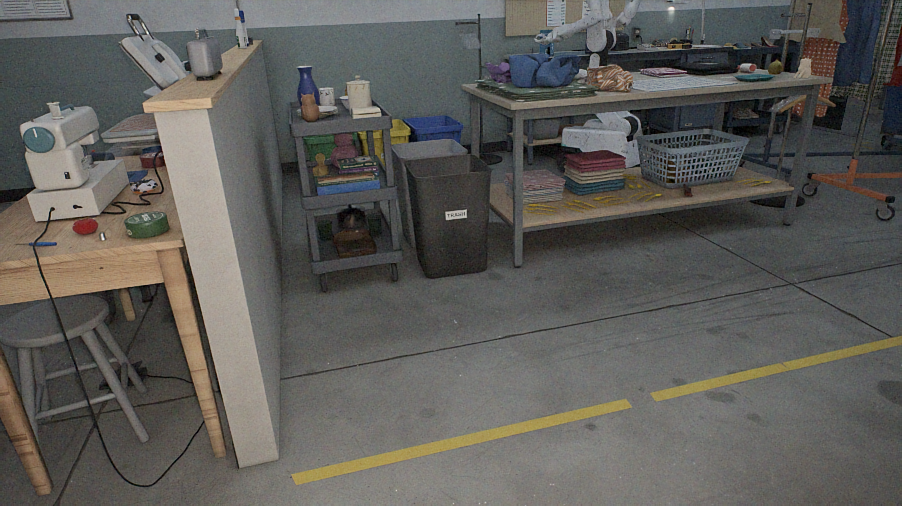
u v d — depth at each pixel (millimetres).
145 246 1498
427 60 5087
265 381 1749
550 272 3014
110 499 1685
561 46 5381
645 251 3224
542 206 3246
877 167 4617
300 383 2183
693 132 3783
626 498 1622
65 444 1913
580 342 2379
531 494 1647
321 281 2835
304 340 2471
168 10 4409
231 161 1699
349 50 4876
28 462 1659
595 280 2908
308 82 2922
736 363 2203
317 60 4835
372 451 1831
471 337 2445
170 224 1633
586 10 5297
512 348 2355
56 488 1733
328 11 4722
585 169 3376
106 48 4387
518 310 2649
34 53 4273
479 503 1624
